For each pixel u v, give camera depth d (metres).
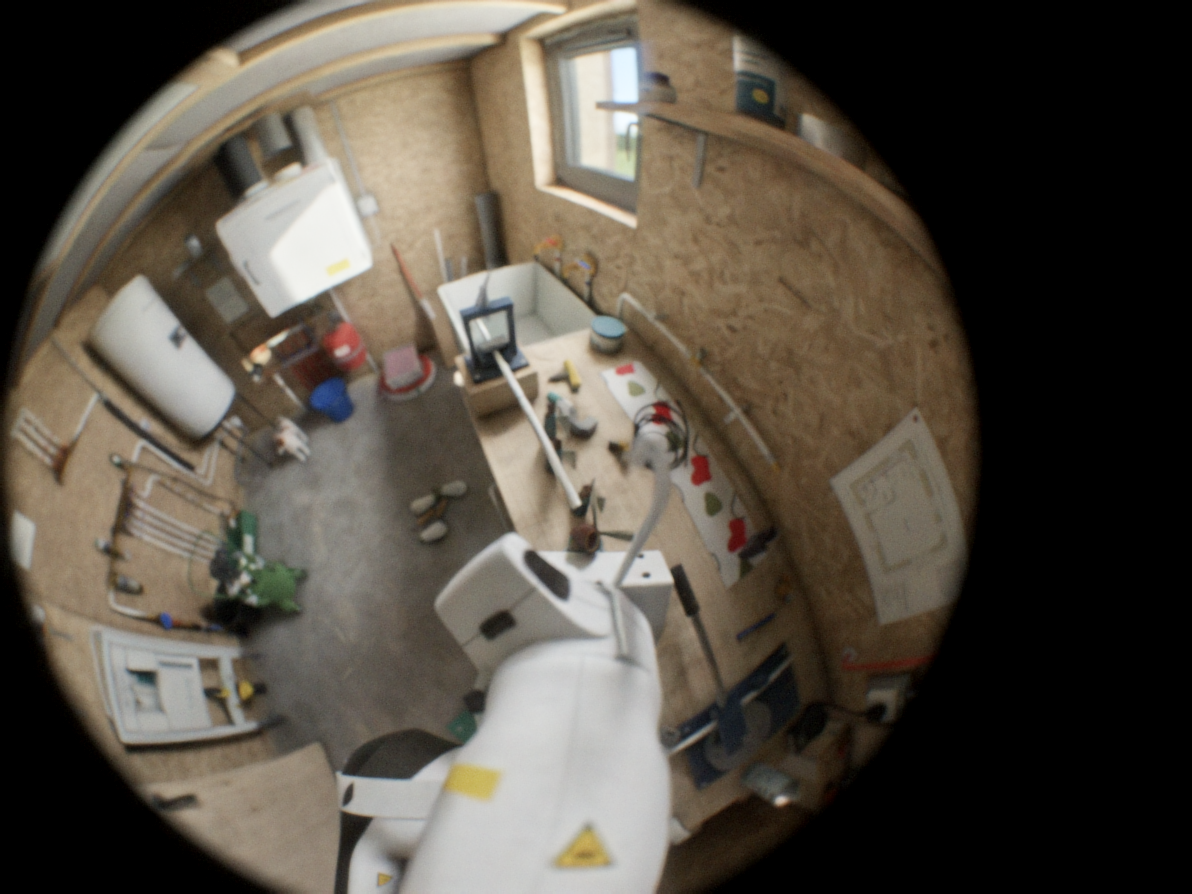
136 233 0.469
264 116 0.386
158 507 1.015
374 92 0.628
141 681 0.372
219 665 0.892
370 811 0.065
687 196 0.390
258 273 0.964
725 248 0.386
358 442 1.921
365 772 0.087
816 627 0.333
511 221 1.323
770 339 0.388
